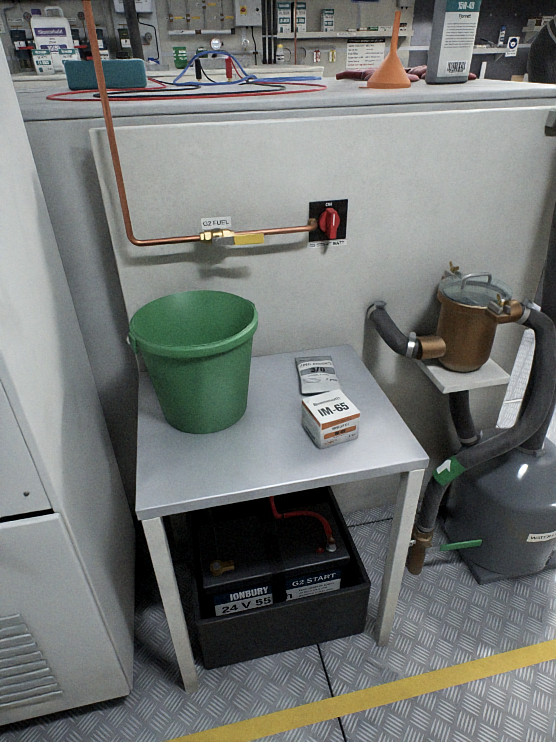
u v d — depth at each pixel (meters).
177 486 0.807
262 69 2.483
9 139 0.720
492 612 1.258
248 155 0.906
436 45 1.129
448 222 1.069
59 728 1.061
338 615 1.146
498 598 1.290
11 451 0.657
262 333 1.117
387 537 1.458
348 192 0.984
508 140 0.999
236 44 4.870
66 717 1.078
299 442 0.892
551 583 1.323
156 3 4.561
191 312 0.976
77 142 0.895
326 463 0.845
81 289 1.043
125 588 1.122
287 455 0.864
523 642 1.194
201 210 0.941
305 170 0.943
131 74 1.267
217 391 0.856
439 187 1.021
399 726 1.051
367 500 1.524
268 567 1.149
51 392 0.755
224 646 1.110
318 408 0.875
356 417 0.866
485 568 1.323
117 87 1.278
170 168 0.889
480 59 5.440
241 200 0.947
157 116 0.902
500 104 1.025
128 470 1.340
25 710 0.977
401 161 0.974
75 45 4.417
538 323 1.050
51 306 0.824
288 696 1.104
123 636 1.029
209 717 1.073
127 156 0.863
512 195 1.067
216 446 0.887
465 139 0.978
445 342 1.044
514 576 1.333
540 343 1.064
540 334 1.060
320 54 5.076
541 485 1.171
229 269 1.017
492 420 1.450
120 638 0.998
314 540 1.210
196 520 1.343
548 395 1.060
